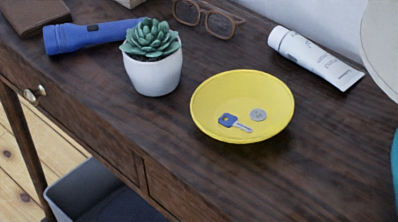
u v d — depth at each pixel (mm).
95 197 1538
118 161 927
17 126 1307
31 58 953
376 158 757
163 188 853
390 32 483
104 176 1530
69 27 931
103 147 944
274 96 826
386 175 736
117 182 1574
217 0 1031
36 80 1012
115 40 955
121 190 1583
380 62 503
